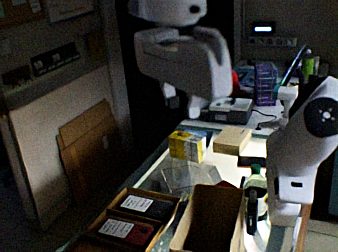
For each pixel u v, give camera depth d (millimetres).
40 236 2494
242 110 1576
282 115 1556
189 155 1360
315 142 583
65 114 2610
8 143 2261
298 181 679
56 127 2542
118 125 3237
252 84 2056
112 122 3085
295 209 715
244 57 2505
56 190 2618
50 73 2431
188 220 783
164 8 479
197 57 479
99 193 2889
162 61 556
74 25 2587
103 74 2965
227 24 5883
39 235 2504
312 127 578
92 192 2870
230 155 1385
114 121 3110
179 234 723
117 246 986
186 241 783
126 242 1001
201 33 478
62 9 2445
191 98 533
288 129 625
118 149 3170
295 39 2278
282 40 2313
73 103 2674
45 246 2402
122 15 6496
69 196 2742
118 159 3173
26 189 2386
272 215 730
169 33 564
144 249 981
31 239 2474
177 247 715
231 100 1622
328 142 578
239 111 1584
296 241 1492
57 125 2549
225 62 474
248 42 2451
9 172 3071
